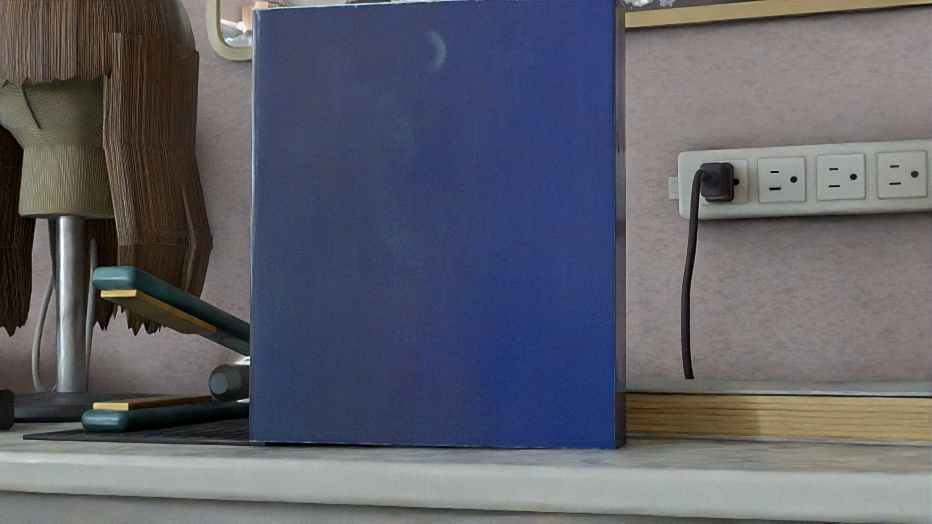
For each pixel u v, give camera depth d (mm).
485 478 732
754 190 1166
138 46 1097
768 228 1192
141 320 1096
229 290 1368
